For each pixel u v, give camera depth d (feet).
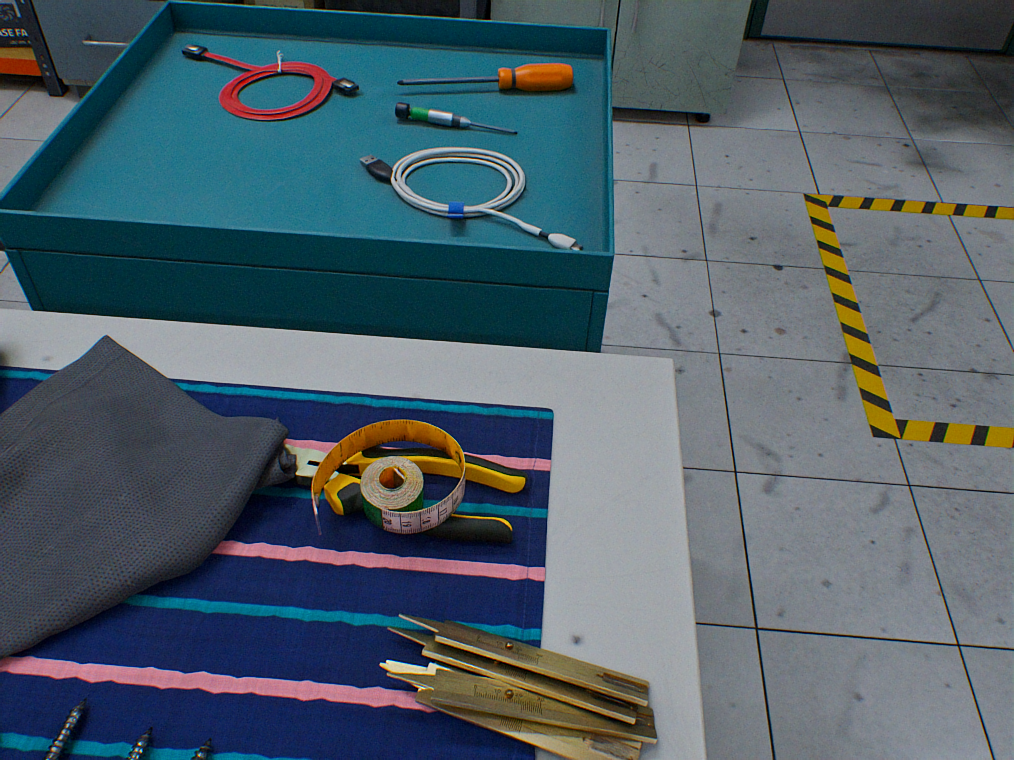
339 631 1.415
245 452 1.567
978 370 5.706
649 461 1.691
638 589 1.492
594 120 2.708
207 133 2.583
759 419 5.341
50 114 7.602
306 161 2.494
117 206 2.312
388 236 2.257
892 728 4.015
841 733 3.992
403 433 1.623
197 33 3.044
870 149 7.622
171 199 2.342
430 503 1.599
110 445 1.584
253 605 1.443
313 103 2.701
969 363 5.750
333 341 1.899
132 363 1.811
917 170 7.405
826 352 5.781
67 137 2.425
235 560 1.502
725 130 7.773
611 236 2.117
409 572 1.496
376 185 2.420
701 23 7.100
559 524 1.581
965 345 5.873
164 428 1.686
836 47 9.031
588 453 1.700
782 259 6.476
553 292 2.159
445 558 1.518
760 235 6.678
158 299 2.274
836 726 4.014
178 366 1.831
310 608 1.442
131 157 2.480
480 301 2.197
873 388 5.555
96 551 1.440
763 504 4.890
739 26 7.094
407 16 2.962
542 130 2.656
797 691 4.127
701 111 7.635
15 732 1.285
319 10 2.971
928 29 8.865
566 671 1.344
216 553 1.511
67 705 1.316
